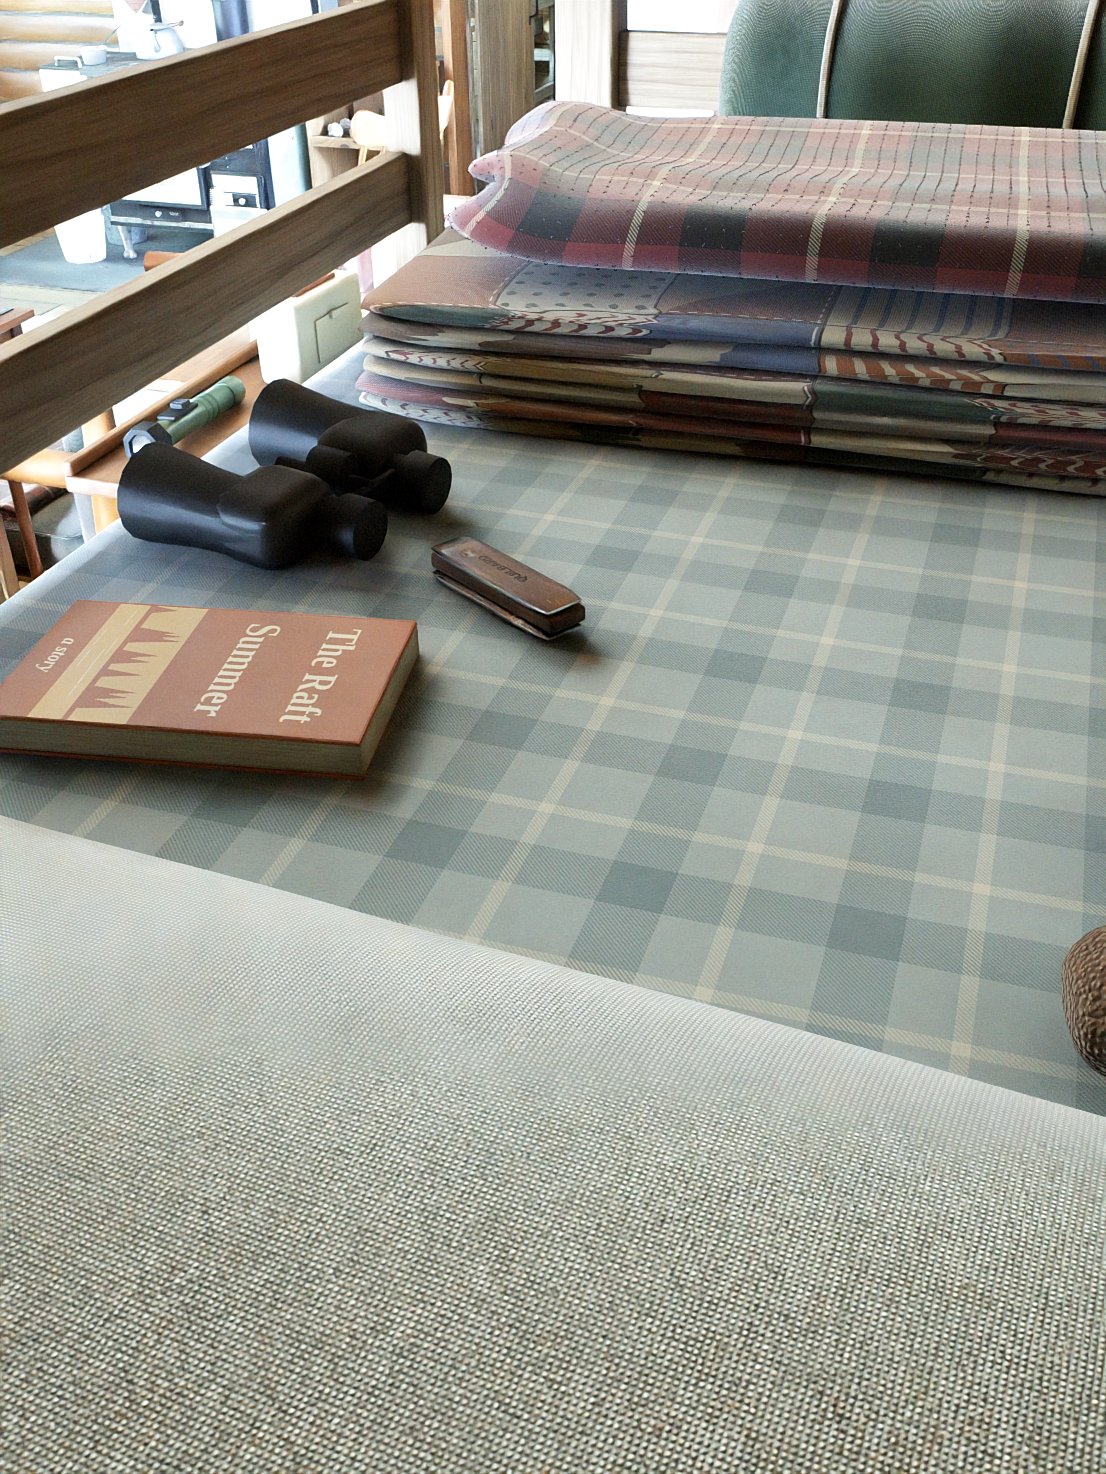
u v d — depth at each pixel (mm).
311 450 809
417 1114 309
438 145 1250
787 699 671
